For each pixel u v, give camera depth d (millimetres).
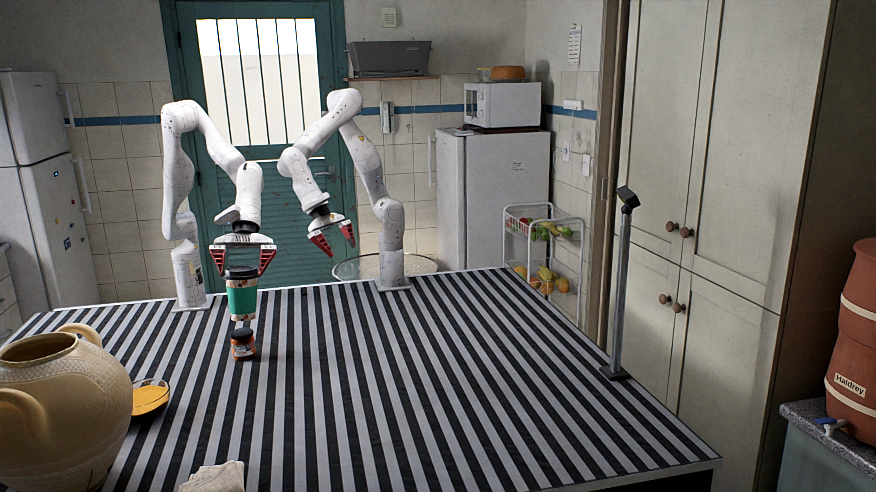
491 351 1724
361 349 1755
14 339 1878
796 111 1355
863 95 1329
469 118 3869
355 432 1352
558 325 1887
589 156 3248
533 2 3824
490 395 1492
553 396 1481
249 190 1645
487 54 3976
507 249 3776
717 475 1753
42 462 1038
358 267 3898
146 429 1383
